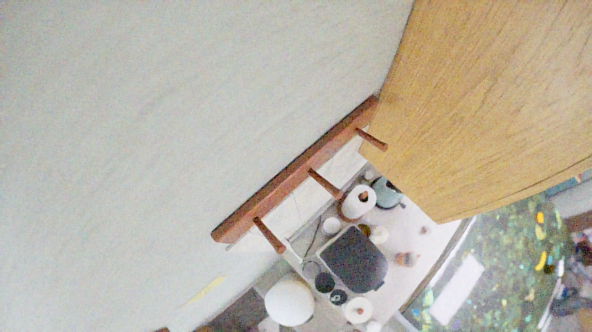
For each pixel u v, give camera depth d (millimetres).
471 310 795
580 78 87
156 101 88
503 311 758
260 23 102
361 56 217
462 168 322
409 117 352
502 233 960
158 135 103
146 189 120
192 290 385
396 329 1462
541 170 186
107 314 159
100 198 90
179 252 221
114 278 140
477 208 345
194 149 136
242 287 1187
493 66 176
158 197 135
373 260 652
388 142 452
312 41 145
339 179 710
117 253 128
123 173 97
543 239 910
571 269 581
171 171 131
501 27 137
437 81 258
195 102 110
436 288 868
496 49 159
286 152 258
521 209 1013
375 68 271
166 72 82
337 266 647
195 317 750
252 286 1628
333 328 1491
